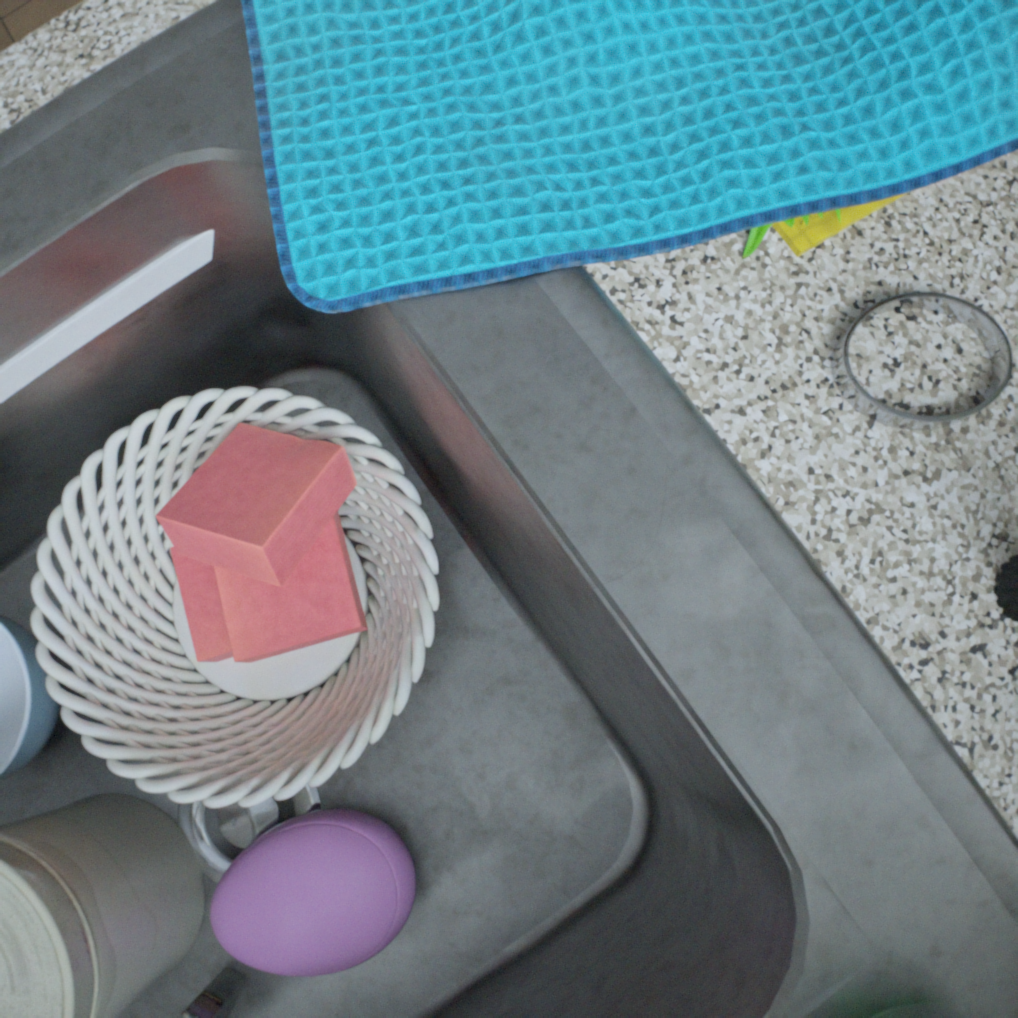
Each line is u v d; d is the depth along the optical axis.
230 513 0.317
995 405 0.254
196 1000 0.328
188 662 0.393
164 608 0.396
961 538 0.244
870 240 0.266
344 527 0.409
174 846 0.366
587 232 0.260
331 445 0.342
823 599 0.236
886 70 0.248
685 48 0.266
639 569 0.239
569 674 0.399
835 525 0.245
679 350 0.257
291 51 0.273
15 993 0.245
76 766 0.389
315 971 0.337
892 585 0.241
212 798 0.320
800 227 0.262
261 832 0.381
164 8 0.287
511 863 0.381
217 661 0.387
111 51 0.283
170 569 0.400
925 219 0.268
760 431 0.251
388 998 0.367
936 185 0.271
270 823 0.382
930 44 0.238
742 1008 0.226
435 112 0.268
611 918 0.345
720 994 0.240
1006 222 0.269
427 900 0.377
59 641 0.338
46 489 0.384
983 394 0.254
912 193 0.270
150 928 0.316
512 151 0.266
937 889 0.219
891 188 0.253
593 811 0.387
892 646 0.237
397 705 0.329
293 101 0.270
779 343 0.257
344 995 0.367
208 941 0.372
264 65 0.272
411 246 0.258
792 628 0.236
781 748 0.228
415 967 0.371
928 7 0.236
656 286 0.261
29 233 0.263
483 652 0.403
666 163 0.266
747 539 0.241
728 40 0.268
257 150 0.270
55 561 0.411
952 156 0.246
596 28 0.262
